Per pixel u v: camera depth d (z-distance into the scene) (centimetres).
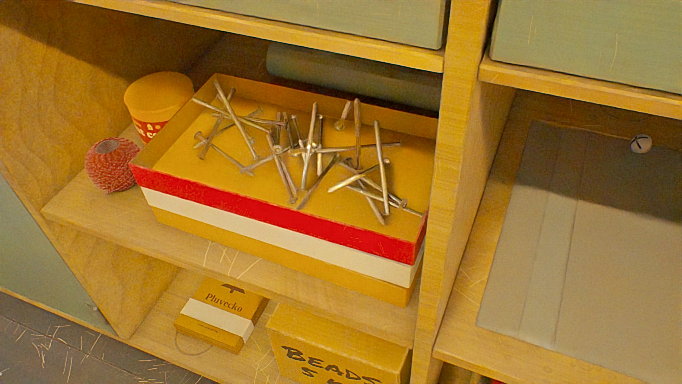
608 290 55.8
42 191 67.0
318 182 57.2
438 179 35.4
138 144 75.2
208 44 91.4
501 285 56.8
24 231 74.1
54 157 67.4
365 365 71.0
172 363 98.8
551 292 55.9
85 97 69.6
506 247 60.2
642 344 51.6
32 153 64.2
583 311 54.3
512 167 69.0
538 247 59.9
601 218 62.5
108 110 73.9
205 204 56.8
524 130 73.8
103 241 79.6
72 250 74.3
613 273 57.2
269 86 66.3
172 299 97.1
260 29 32.7
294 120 63.7
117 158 65.0
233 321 90.7
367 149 60.2
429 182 57.5
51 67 63.6
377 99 80.0
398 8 28.4
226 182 58.7
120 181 65.9
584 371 50.0
